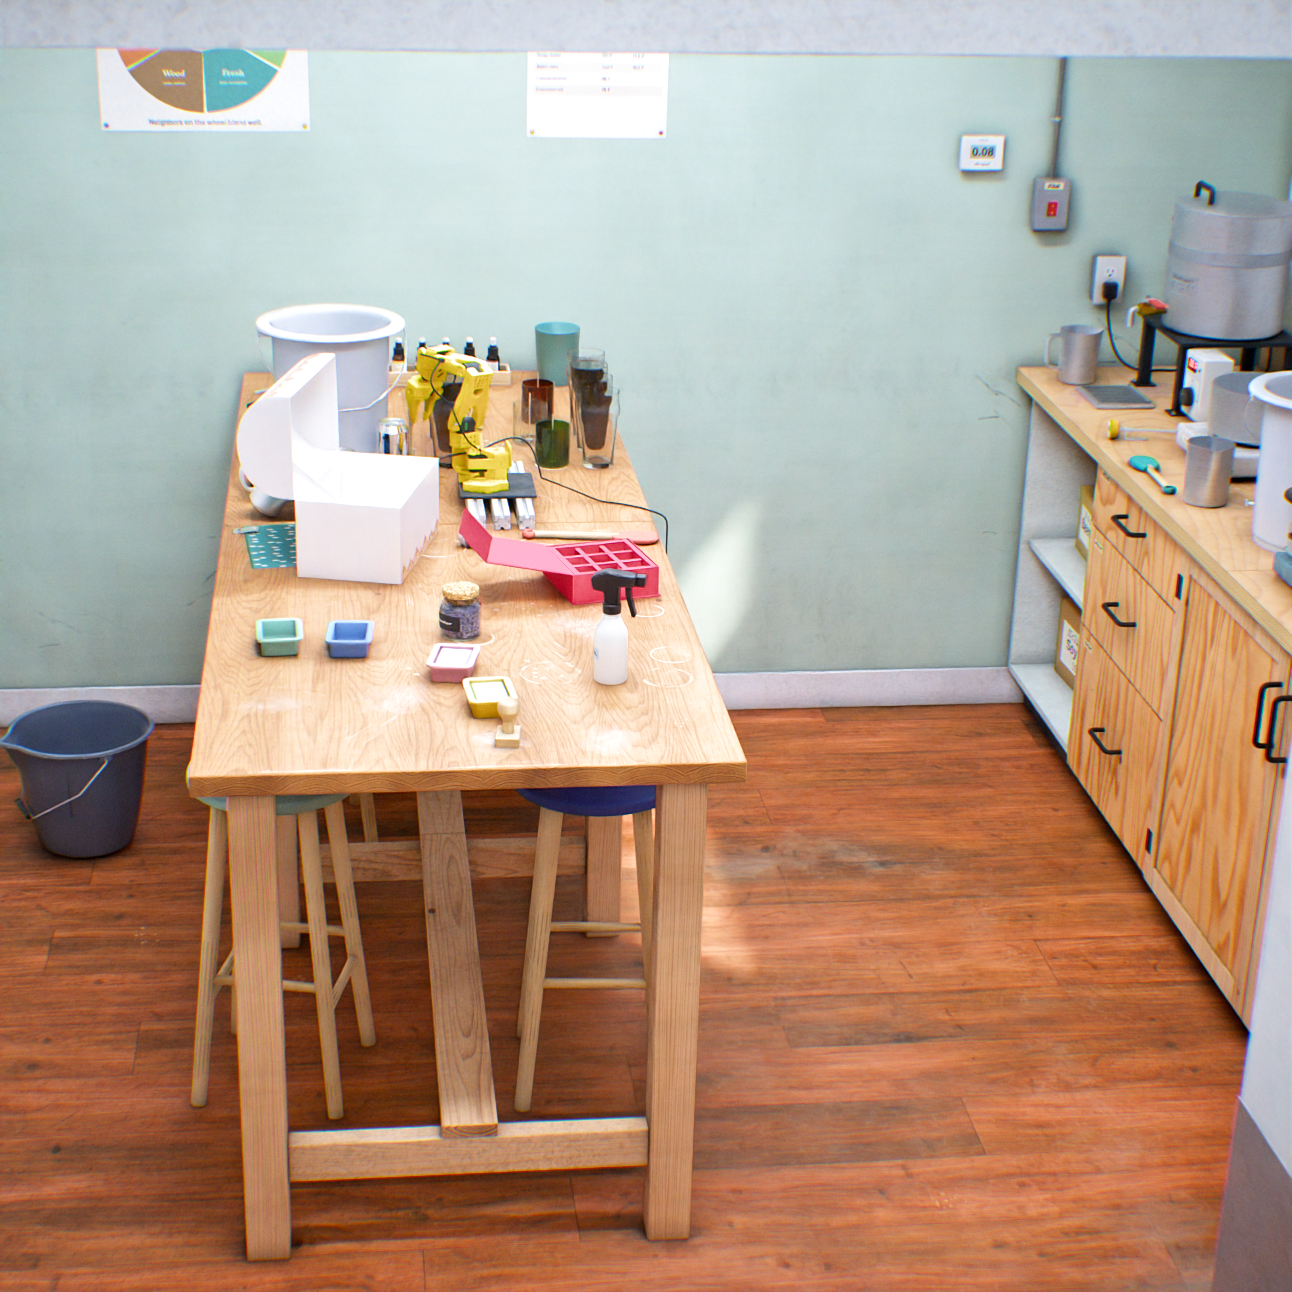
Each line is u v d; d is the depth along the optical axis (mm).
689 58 5312
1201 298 5244
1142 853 4910
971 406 5706
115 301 5369
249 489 4573
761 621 5857
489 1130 3755
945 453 5744
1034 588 5873
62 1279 3726
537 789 4009
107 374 5431
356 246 5386
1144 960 4774
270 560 4256
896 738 5786
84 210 5284
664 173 5405
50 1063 4315
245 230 5343
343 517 4124
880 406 5679
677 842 3582
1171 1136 4180
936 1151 4118
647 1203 3841
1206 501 4670
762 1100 4257
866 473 5740
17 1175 3985
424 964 4688
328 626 3872
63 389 5432
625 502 4620
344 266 5400
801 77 5358
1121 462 4951
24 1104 4187
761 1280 3766
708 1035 4462
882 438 5711
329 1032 4113
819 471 5724
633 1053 4396
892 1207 3960
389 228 5379
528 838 4759
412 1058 4361
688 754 3506
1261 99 5502
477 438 4570
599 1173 4032
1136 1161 4104
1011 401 5713
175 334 5414
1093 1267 3819
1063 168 5509
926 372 5660
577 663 3831
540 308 5490
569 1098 4248
